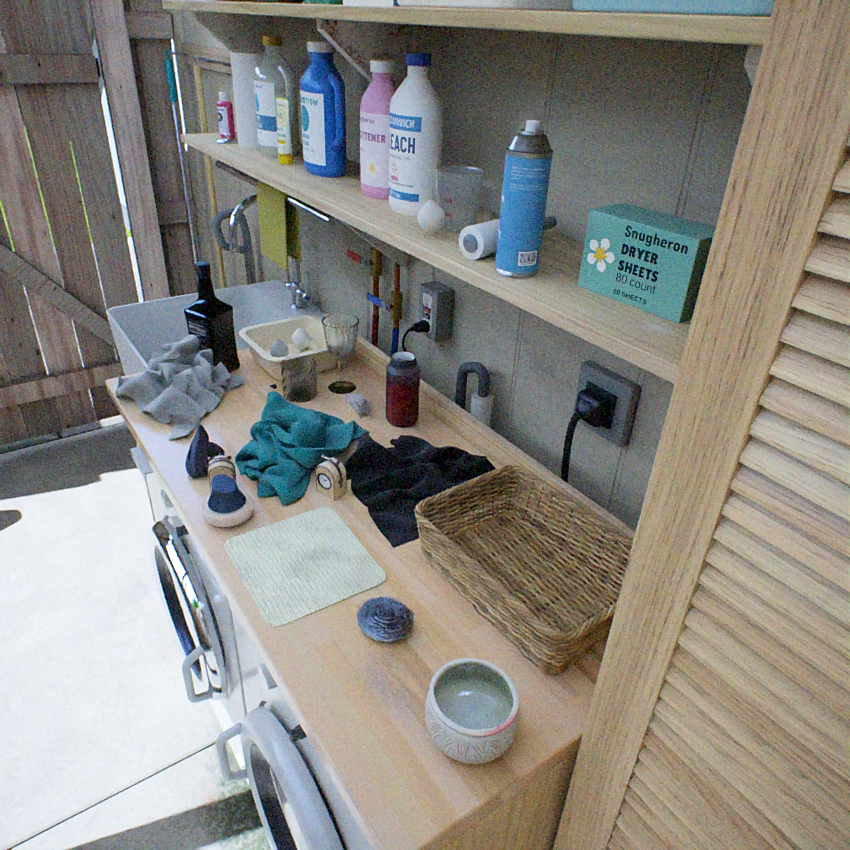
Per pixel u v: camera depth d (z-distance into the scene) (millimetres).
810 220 437
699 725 643
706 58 912
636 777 751
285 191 1499
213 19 1821
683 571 605
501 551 1125
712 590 587
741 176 467
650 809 747
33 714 1855
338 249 1942
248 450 1301
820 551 500
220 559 1095
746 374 503
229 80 2270
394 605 974
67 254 2697
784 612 533
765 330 482
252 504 1178
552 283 988
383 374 1663
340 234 1908
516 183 937
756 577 551
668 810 721
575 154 1140
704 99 930
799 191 438
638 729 715
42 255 2648
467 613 1015
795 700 548
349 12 1110
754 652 576
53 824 1614
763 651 560
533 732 850
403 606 993
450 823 750
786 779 575
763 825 613
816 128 419
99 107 2536
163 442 1381
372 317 1804
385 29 1357
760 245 468
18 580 2280
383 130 1322
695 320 527
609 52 1034
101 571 2330
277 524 1170
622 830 801
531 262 995
